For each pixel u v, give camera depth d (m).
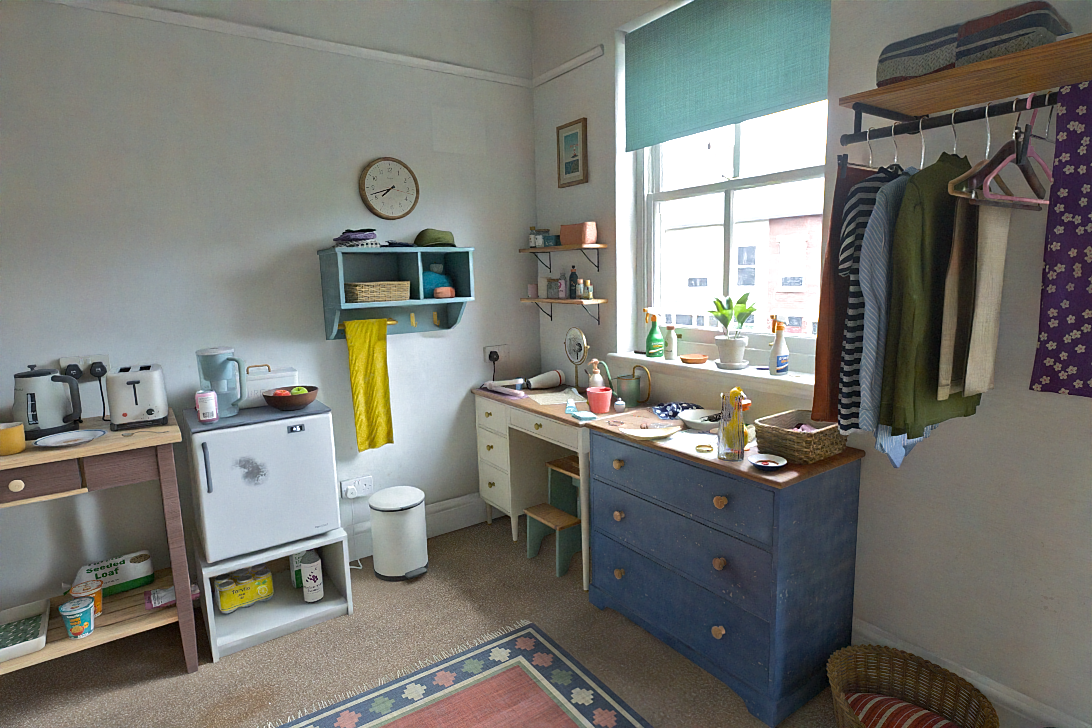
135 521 2.338
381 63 2.693
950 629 1.751
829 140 1.888
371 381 2.712
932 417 1.394
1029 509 1.560
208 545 2.071
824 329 1.442
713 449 1.899
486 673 2.010
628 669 2.017
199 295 2.381
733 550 1.803
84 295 2.173
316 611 2.325
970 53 1.328
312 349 2.653
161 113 2.247
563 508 2.912
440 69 2.843
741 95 2.175
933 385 1.381
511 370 3.269
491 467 3.040
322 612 2.326
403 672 2.034
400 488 2.743
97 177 2.158
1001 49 1.282
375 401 2.724
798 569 1.744
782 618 1.722
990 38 1.293
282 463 2.182
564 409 2.588
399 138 2.776
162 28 2.221
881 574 1.902
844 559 1.896
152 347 2.309
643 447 2.083
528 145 3.179
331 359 2.706
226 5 2.329
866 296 1.319
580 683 1.948
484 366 3.169
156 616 2.030
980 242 1.272
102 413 2.241
